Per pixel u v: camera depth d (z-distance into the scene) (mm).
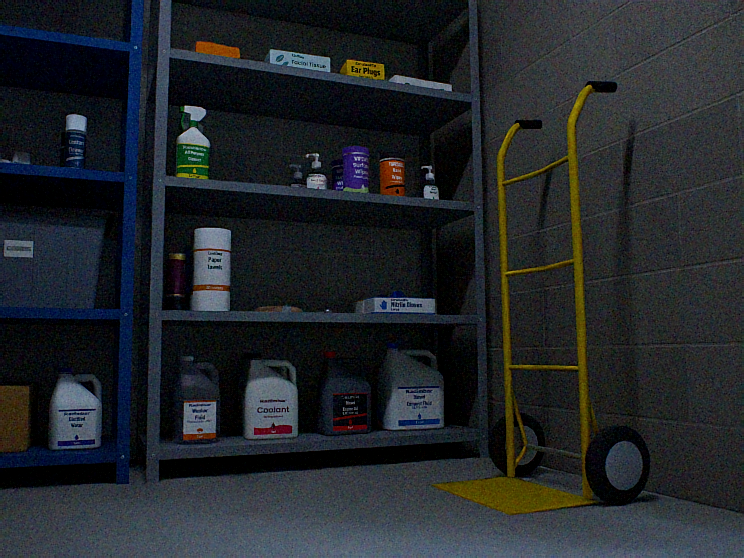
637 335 1939
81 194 2298
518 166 2515
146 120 2598
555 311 2288
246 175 2788
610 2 2080
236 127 2792
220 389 2663
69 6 2583
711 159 1720
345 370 2500
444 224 2902
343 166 2590
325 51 2978
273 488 1989
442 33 3101
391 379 2601
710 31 1729
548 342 2317
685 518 1567
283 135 2866
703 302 1730
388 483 2057
